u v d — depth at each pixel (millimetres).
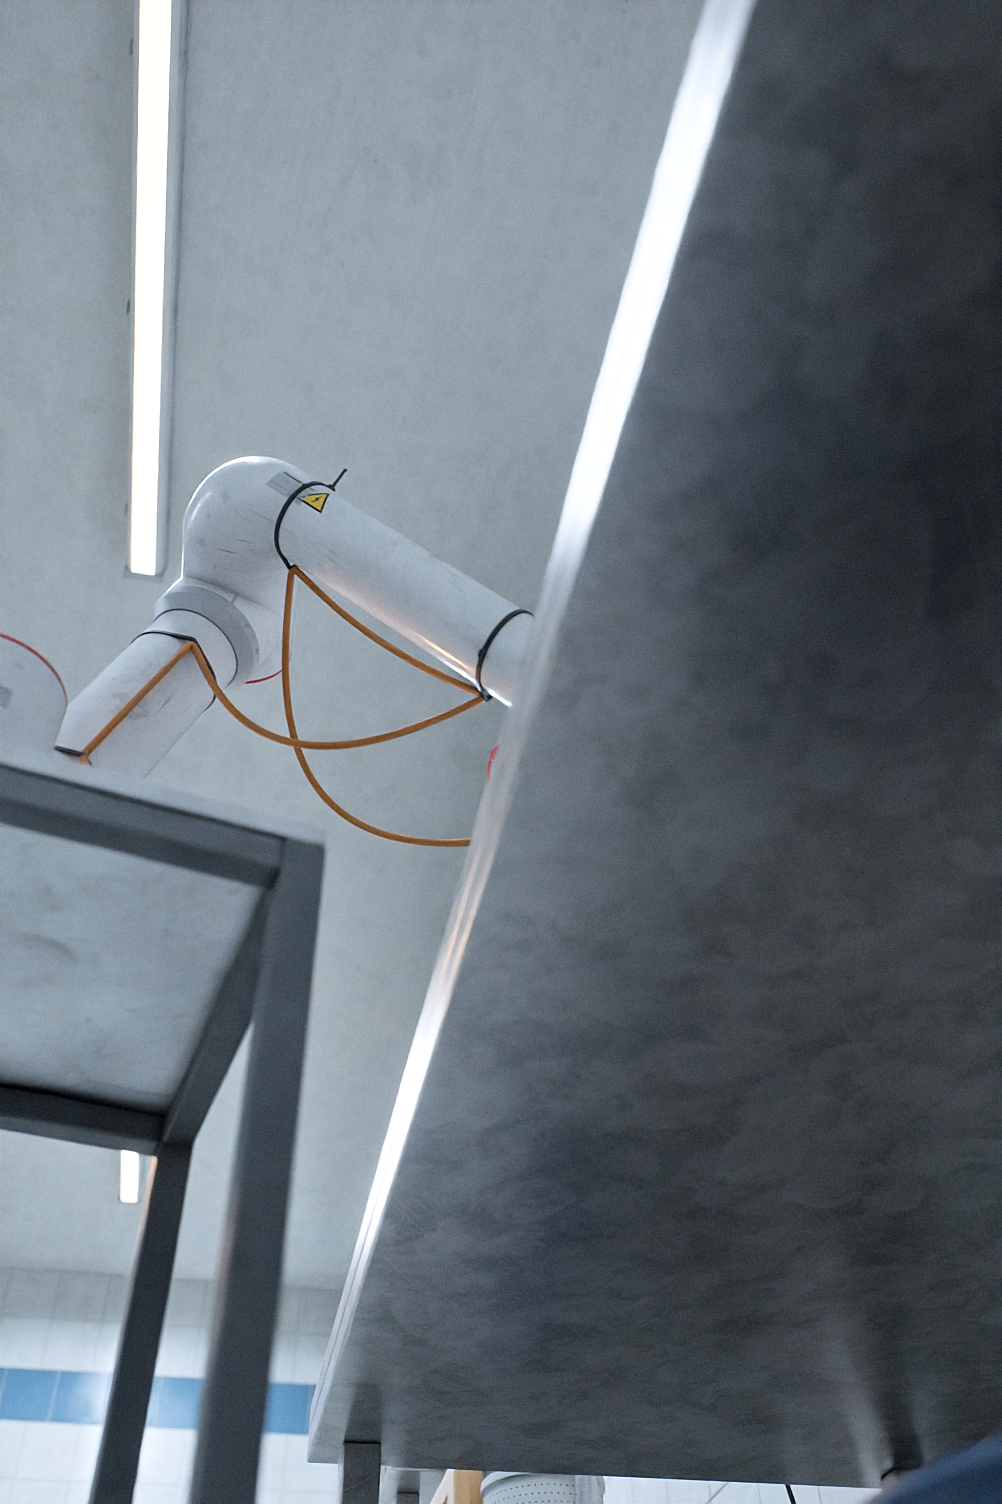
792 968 757
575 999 773
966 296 475
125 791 693
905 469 525
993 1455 430
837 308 477
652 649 587
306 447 2708
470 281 2470
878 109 430
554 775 642
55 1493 4718
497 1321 1088
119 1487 738
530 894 704
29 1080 880
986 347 489
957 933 738
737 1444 1308
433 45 2186
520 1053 811
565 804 656
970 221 456
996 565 560
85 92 2223
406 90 2233
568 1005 777
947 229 458
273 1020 628
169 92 2157
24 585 2933
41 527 2828
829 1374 1187
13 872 733
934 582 565
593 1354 1141
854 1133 889
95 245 2405
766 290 472
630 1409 1235
